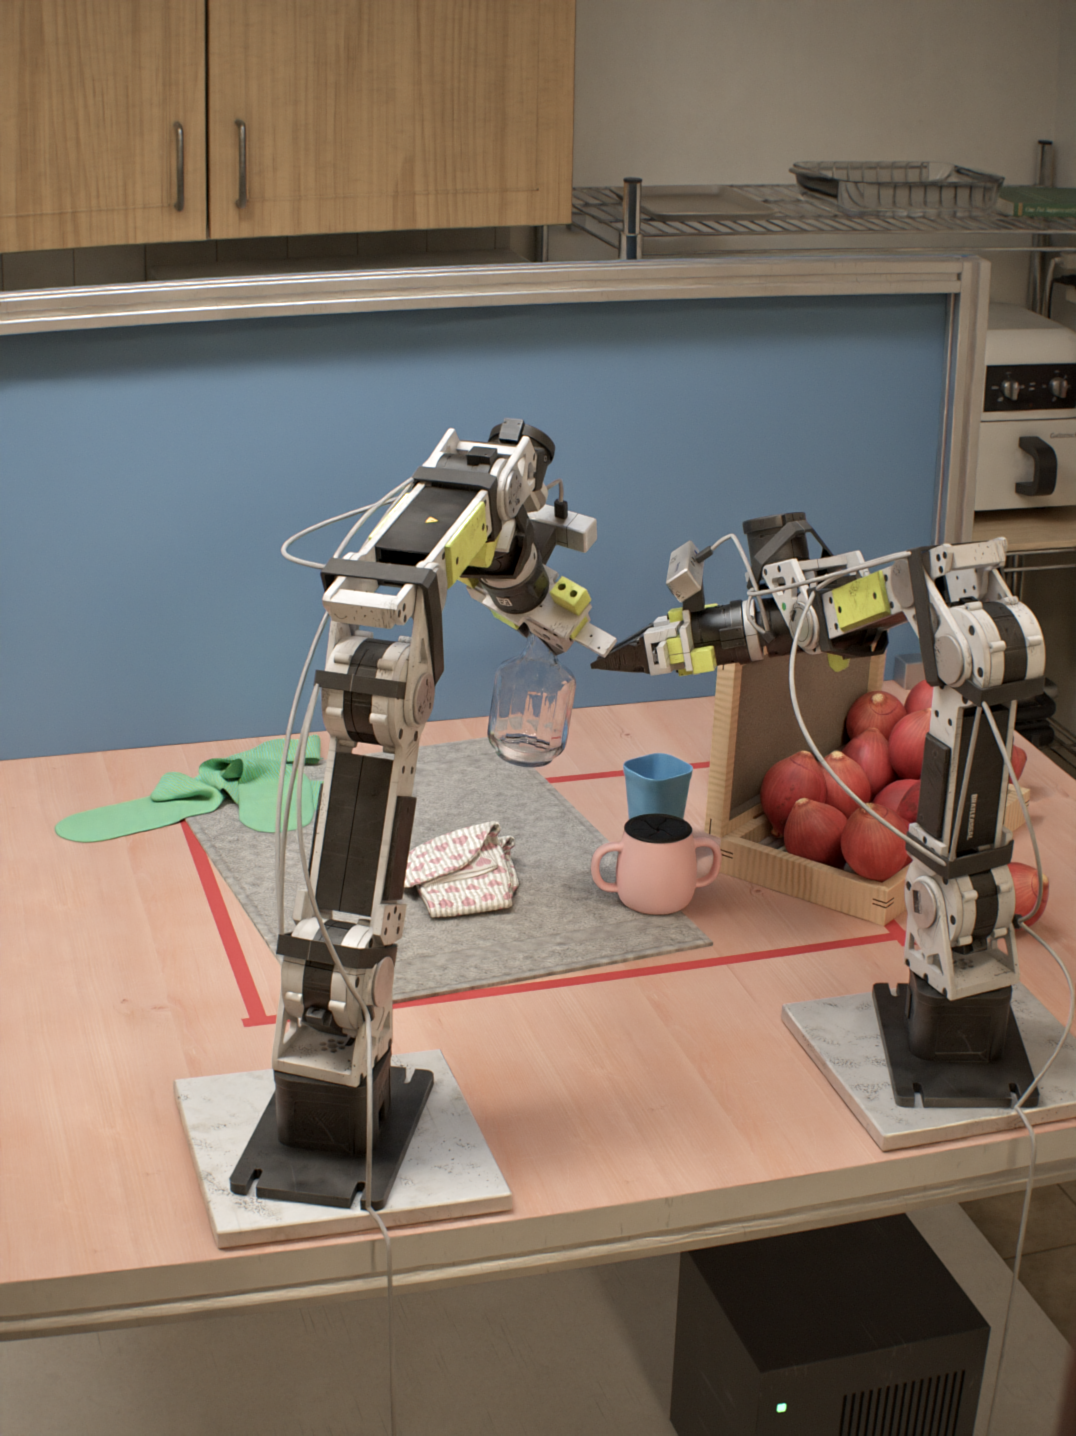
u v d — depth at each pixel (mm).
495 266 2583
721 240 3556
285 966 1805
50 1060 2009
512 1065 2025
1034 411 3415
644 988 2163
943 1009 1965
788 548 2158
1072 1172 1966
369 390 2605
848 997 2115
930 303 2761
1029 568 3409
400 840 1829
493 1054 2043
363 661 1803
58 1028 2063
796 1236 2501
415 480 1947
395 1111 1897
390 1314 1757
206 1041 2051
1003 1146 1917
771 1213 1883
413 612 1800
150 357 2518
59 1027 2065
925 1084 1948
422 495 1929
